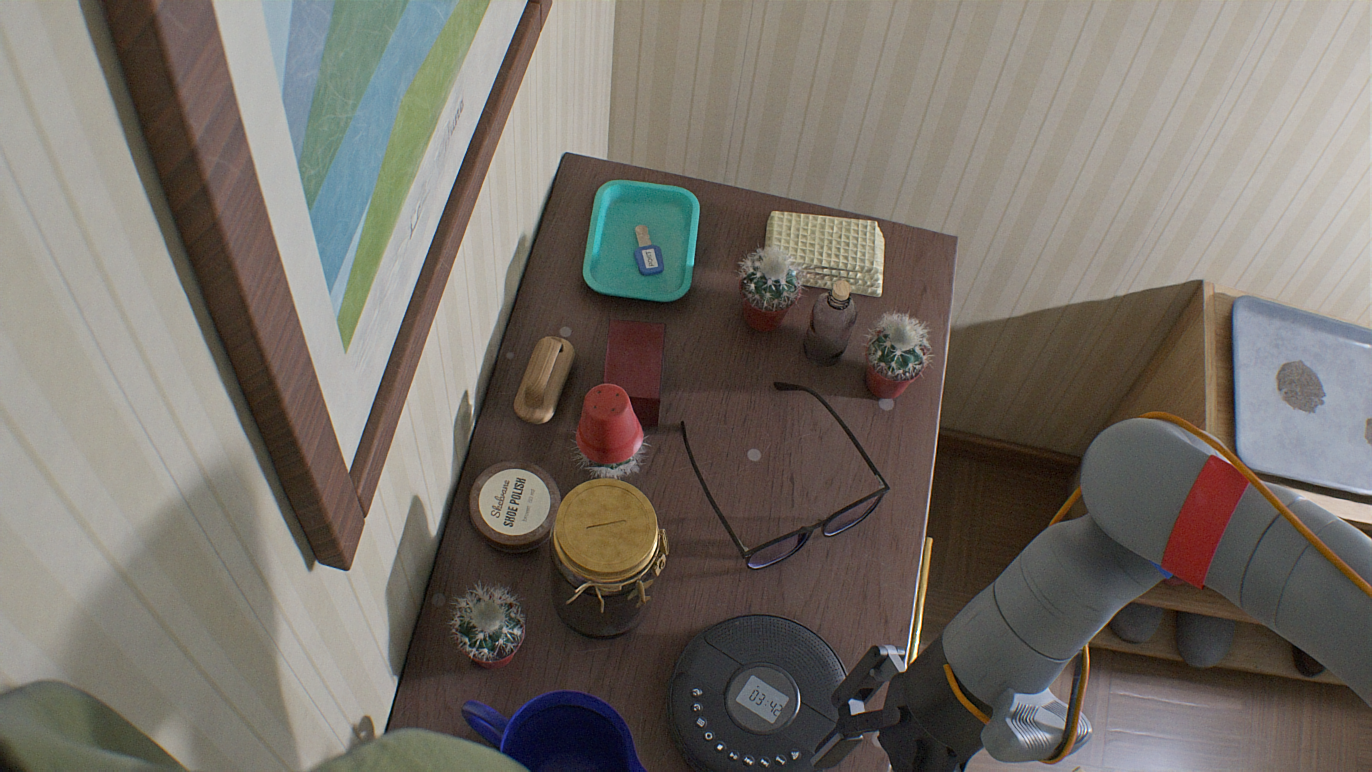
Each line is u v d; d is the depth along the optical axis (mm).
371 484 736
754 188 1640
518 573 1071
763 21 1396
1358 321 1586
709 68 1475
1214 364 1527
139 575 474
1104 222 1550
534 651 1038
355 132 604
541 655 1037
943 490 2039
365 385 720
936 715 788
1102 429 1932
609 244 1239
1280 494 644
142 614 482
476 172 840
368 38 589
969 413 1982
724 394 1173
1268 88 1298
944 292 1249
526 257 1226
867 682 880
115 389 427
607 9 1373
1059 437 1988
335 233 609
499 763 392
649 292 1194
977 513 2023
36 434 372
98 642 441
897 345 1122
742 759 981
